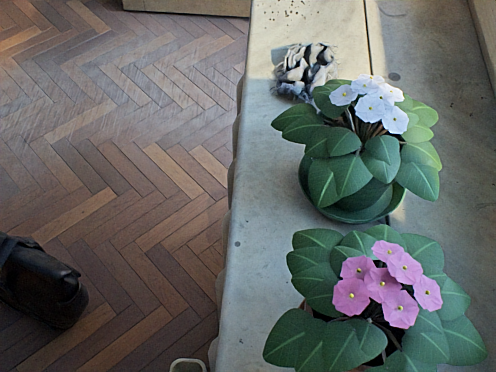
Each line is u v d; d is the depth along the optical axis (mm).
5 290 1257
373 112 425
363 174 435
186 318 1397
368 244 391
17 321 1390
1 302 1422
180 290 1444
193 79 1920
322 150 449
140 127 1784
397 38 670
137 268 1481
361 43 664
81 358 1335
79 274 1262
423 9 705
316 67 632
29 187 1639
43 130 1774
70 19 2114
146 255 1505
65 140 1749
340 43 664
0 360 1331
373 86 441
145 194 1626
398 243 398
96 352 1344
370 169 436
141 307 1414
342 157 443
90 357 1337
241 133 578
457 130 581
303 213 518
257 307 461
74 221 1569
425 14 699
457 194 532
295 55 624
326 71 599
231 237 503
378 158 437
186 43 2034
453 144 569
